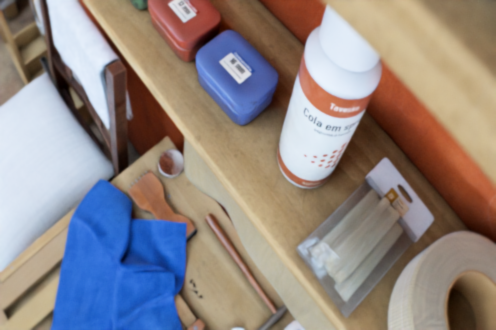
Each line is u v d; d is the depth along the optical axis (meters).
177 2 0.482
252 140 0.455
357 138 0.470
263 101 0.451
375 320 0.386
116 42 0.506
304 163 0.397
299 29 0.516
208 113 0.464
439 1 0.085
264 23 0.529
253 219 0.425
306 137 0.366
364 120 0.482
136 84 1.265
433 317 0.340
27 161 1.071
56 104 1.206
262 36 0.519
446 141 0.410
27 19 2.078
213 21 0.474
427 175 0.459
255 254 0.611
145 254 0.964
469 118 0.086
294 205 0.428
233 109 0.438
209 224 1.019
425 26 0.084
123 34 0.501
